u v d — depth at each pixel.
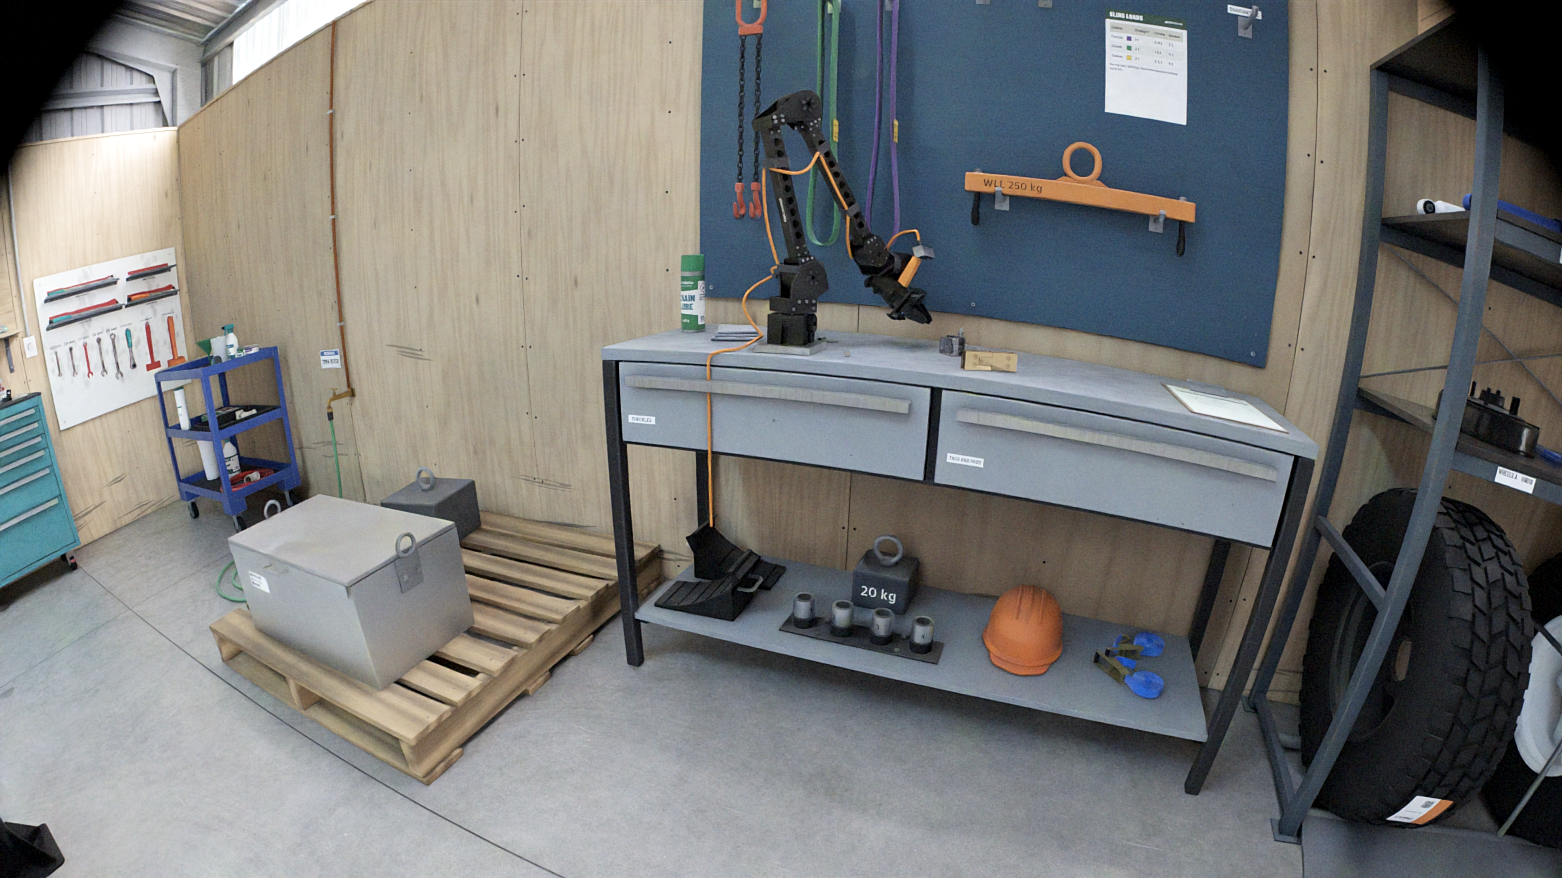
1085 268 1.553
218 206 2.666
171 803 1.295
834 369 1.415
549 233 2.073
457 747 1.607
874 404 1.386
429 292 2.359
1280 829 1.345
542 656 1.895
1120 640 1.796
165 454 3.213
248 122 2.346
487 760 1.608
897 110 1.540
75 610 2.106
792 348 1.466
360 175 2.242
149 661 1.835
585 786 1.554
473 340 2.374
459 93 1.940
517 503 2.622
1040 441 1.317
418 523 1.744
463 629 1.853
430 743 1.511
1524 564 1.285
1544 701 1.170
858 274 1.784
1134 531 1.805
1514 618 0.846
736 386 1.480
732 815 1.495
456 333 2.391
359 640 1.525
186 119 2.631
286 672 1.624
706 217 1.859
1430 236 1.040
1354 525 1.394
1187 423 1.183
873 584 1.918
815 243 1.709
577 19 1.692
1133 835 1.403
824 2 1.426
